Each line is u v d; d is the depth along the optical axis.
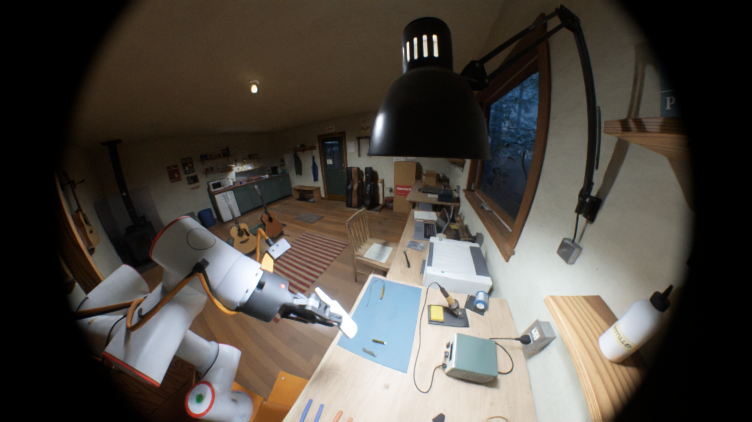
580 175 0.234
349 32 0.774
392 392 0.265
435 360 0.339
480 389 0.229
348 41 0.876
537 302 0.324
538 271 0.362
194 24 0.293
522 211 0.503
